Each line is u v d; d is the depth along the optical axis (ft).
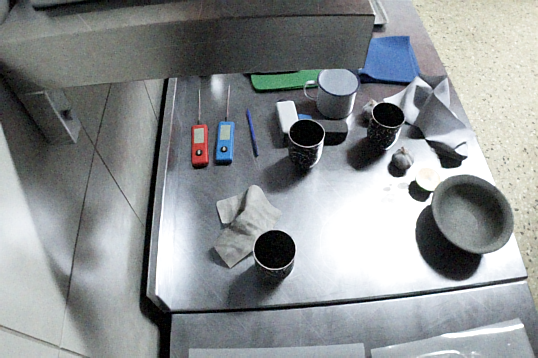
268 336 2.177
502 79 7.429
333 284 2.339
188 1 0.928
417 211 2.596
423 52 3.480
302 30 0.906
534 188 6.018
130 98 2.096
